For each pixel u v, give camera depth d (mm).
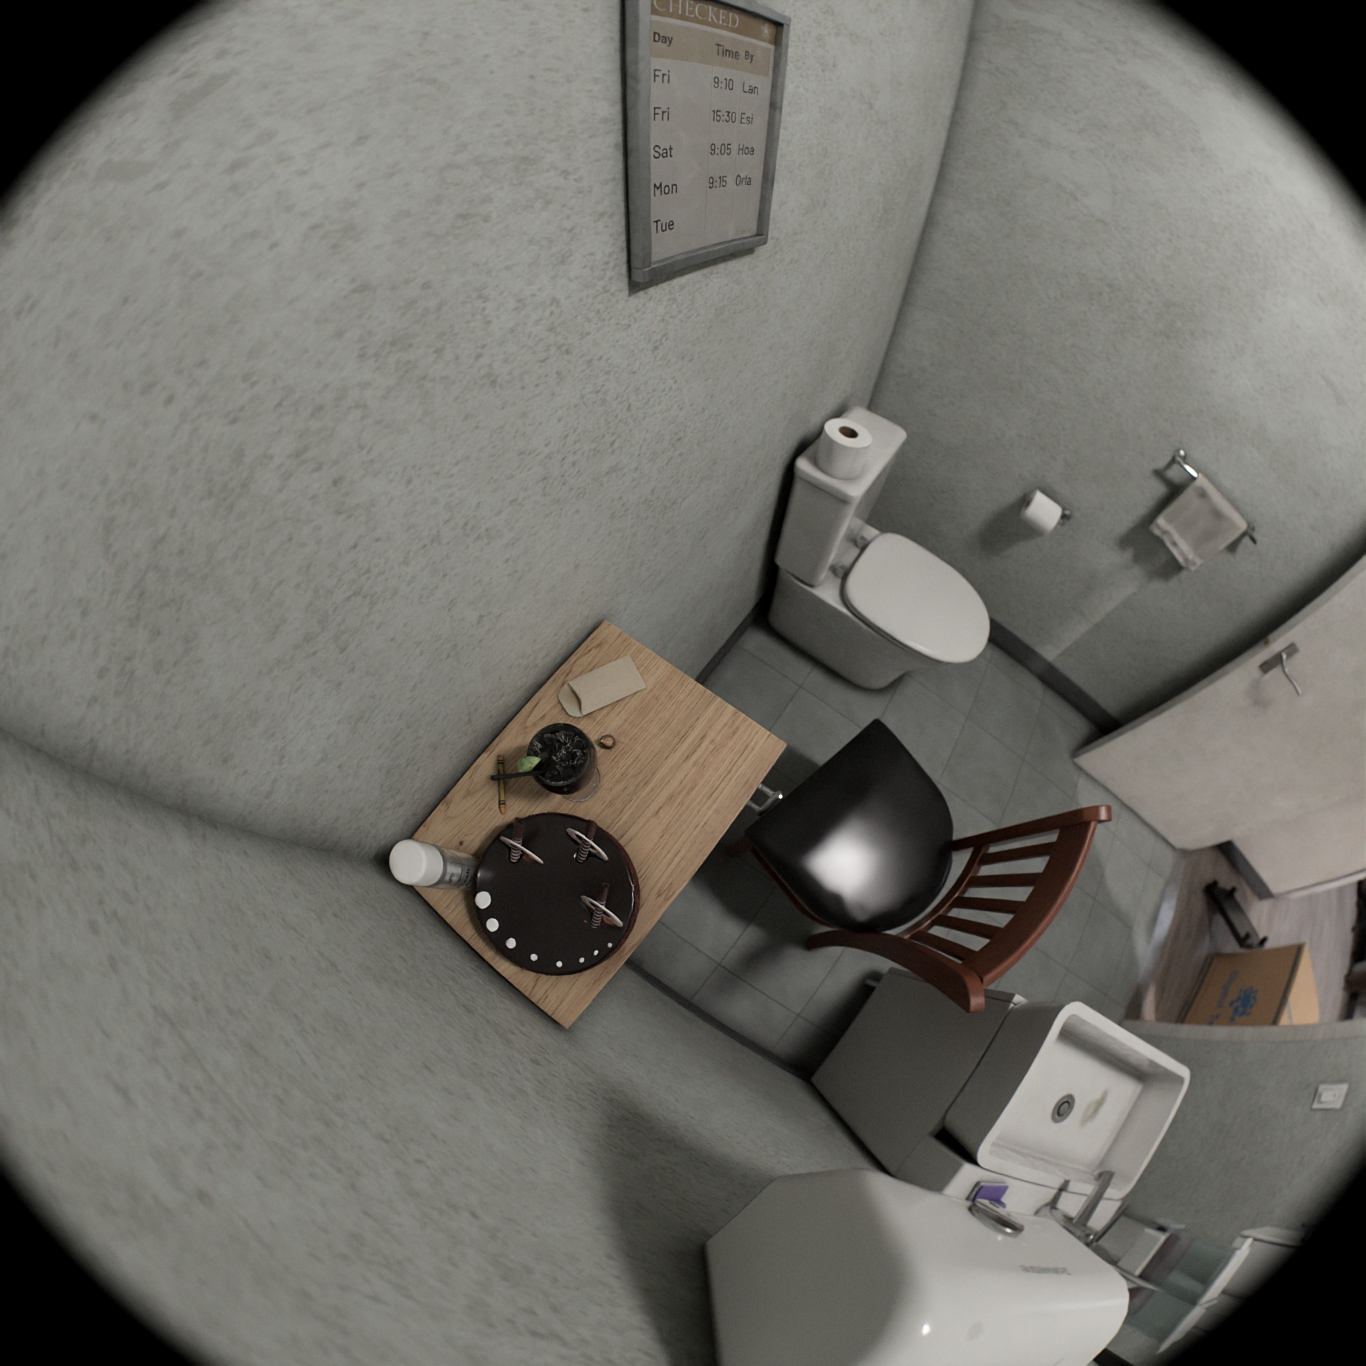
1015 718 1616
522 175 199
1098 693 1494
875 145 410
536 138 178
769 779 1519
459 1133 213
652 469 613
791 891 1019
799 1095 850
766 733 677
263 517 229
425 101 106
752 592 1509
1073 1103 488
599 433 480
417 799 583
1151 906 1259
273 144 68
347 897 409
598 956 504
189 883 202
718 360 563
